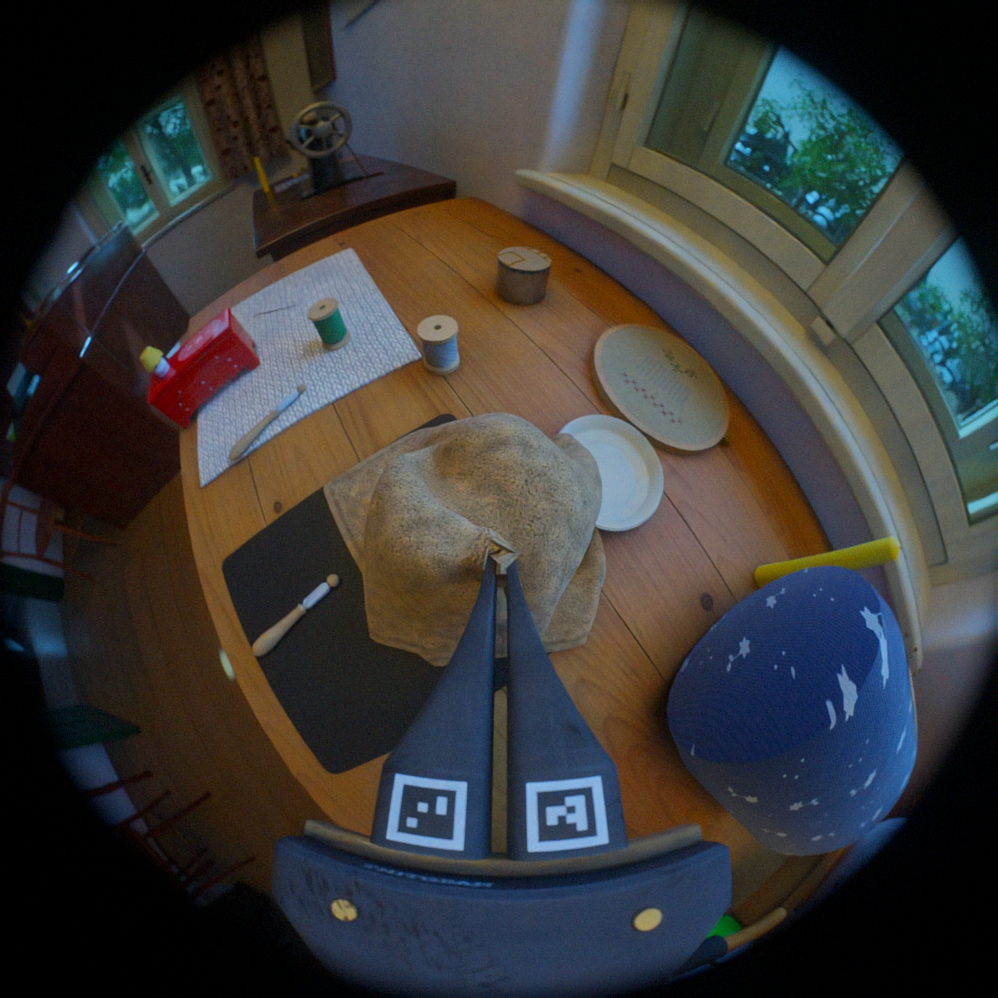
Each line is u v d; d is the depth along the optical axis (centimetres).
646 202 30.5
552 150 27.4
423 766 5.0
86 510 51.4
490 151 33.4
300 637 18.2
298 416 24.2
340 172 43.9
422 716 6.3
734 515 24.6
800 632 10.2
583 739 5.6
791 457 27.0
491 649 8.5
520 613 9.6
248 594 18.6
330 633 18.6
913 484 15.5
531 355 28.6
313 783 13.9
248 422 23.6
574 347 29.6
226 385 24.9
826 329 19.3
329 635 18.6
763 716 8.4
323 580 19.9
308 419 24.5
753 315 21.3
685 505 24.5
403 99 31.9
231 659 16.6
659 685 19.1
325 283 31.3
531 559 14.3
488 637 8.8
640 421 25.8
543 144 26.6
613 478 24.0
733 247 25.2
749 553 23.4
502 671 19.0
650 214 27.9
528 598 15.2
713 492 25.2
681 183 23.4
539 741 5.7
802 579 13.8
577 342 29.9
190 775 45.0
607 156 28.3
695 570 22.5
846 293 14.7
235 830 39.3
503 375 27.4
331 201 41.0
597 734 17.7
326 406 25.0
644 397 26.8
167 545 80.6
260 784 54.4
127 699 47.9
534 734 5.9
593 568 19.9
